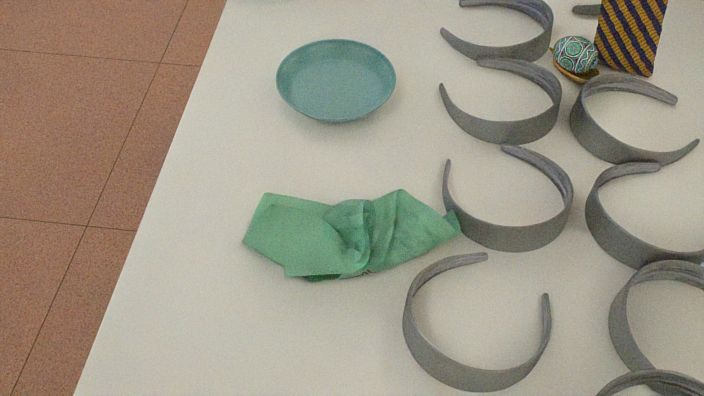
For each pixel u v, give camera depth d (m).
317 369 0.640
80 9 2.211
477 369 0.601
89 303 1.541
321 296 0.689
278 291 0.692
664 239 0.736
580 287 0.698
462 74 0.898
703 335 0.665
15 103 1.939
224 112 0.851
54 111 1.920
